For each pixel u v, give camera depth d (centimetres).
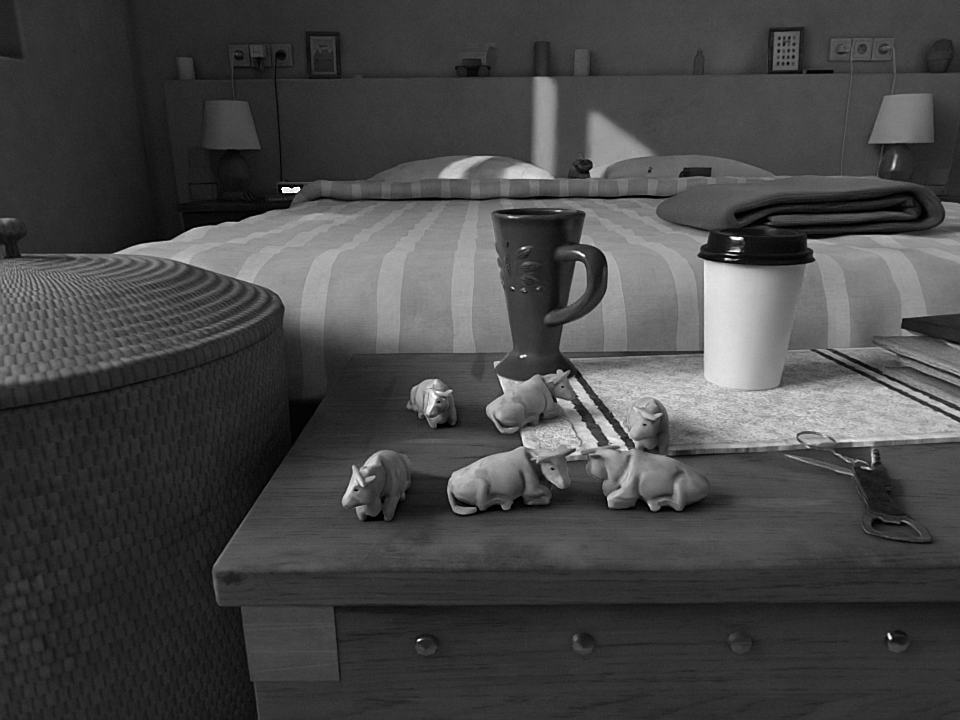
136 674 46.6
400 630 37.8
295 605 36.0
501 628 37.8
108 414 41.4
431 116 269.0
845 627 37.7
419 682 38.8
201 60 274.2
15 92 204.4
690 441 49.0
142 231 279.8
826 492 42.4
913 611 37.4
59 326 42.9
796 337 76.4
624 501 40.1
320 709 39.4
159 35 271.6
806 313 76.8
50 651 43.0
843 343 76.7
